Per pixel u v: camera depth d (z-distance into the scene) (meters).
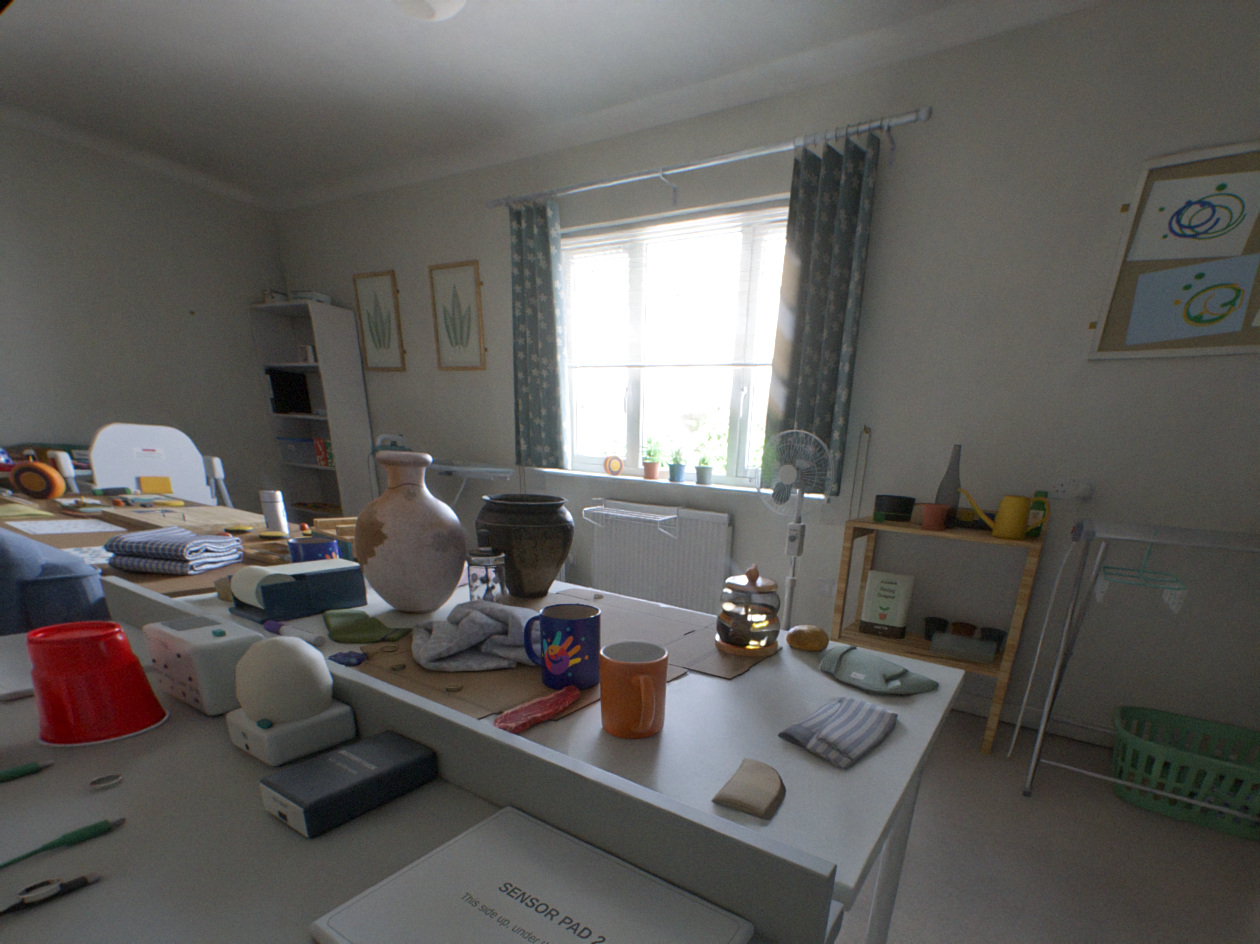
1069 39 1.962
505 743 0.510
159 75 2.829
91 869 0.441
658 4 2.102
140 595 0.860
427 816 0.519
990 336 2.261
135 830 0.482
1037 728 2.525
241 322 4.234
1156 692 2.285
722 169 2.608
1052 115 2.024
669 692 0.812
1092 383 2.142
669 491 3.178
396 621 1.036
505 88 2.652
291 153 3.484
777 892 0.396
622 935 0.393
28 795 0.520
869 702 0.821
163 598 0.846
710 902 0.431
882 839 0.545
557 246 3.004
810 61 2.312
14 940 0.382
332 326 3.992
